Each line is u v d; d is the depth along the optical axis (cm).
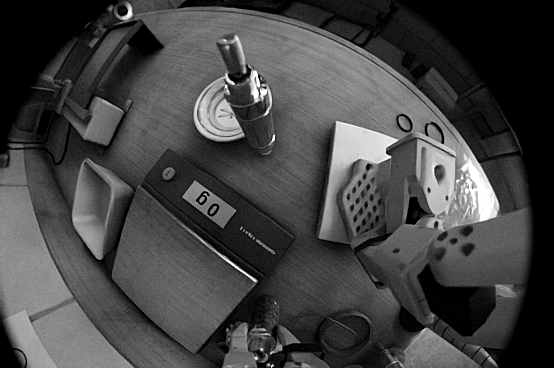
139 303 18.3
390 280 7.0
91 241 18.1
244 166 17.2
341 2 49.5
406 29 41.1
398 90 12.3
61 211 22.1
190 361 20.7
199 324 16.9
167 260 16.1
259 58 14.4
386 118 13.5
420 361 17.3
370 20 53.6
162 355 18.7
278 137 16.1
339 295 17.9
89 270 20.2
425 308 5.4
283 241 15.8
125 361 15.4
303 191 16.7
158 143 18.4
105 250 17.6
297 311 19.0
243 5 74.0
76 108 13.0
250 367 6.9
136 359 15.4
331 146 14.5
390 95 12.7
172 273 16.2
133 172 19.7
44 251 15.6
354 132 13.4
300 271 18.2
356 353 18.9
